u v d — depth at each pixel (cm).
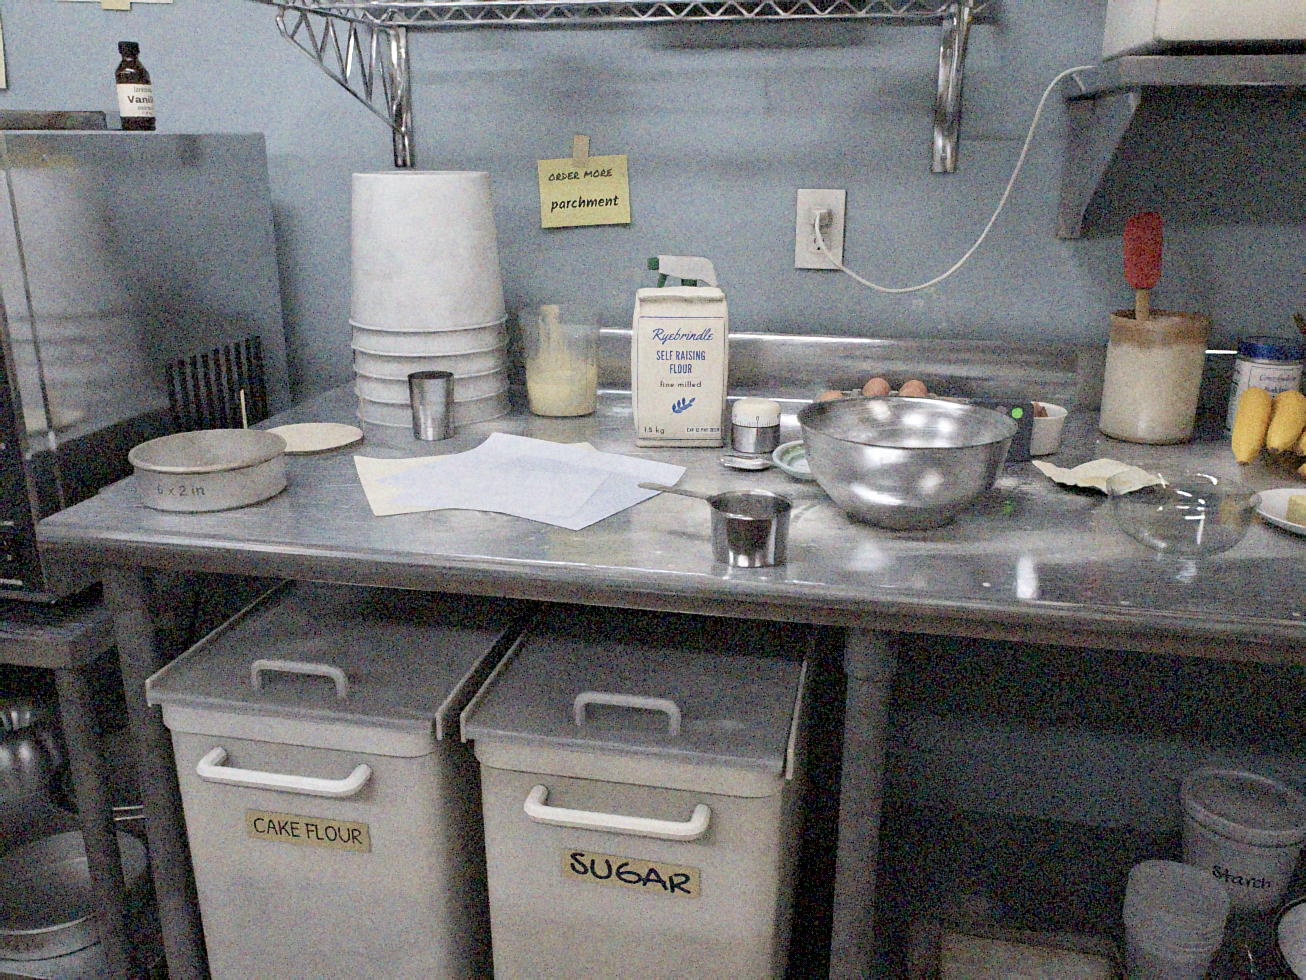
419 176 145.3
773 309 171.4
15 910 162.5
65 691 135.0
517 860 119.6
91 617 137.0
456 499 122.6
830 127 162.0
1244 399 135.2
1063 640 97.4
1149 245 150.6
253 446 131.7
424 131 174.1
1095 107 143.5
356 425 154.8
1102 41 151.8
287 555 110.5
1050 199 159.0
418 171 161.6
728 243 169.8
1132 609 95.8
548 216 173.5
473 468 134.1
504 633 135.8
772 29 159.7
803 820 182.0
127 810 178.4
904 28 156.2
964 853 171.5
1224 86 116.3
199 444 130.9
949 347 163.5
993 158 158.9
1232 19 112.3
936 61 156.6
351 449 143.0
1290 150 151.2
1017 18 153.0
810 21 158.3
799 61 160.2
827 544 110.3
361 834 122.5
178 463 129.9
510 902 121.5
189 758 124.3
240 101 178.6
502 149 172.5
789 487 128.1
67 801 189.0
